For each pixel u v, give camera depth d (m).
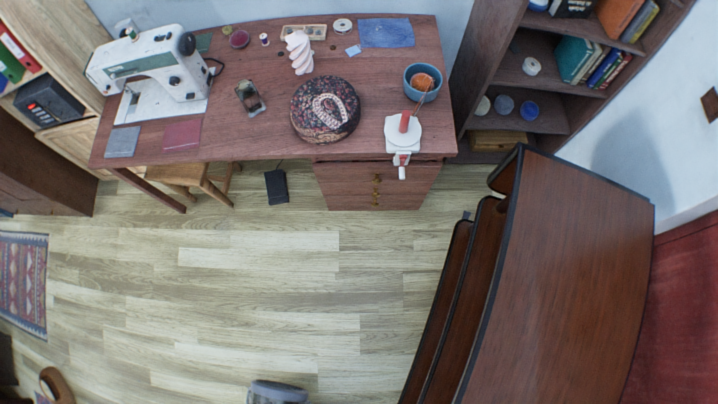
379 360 1.481
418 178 1.208
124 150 0.972
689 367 0.685
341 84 0.928
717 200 0.587
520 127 1.341
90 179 1.669
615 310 0.641
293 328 1.527
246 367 1.470
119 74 0.813
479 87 1.082
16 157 1.004
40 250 1.618
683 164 0.683
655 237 1.062
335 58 1.050
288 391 1.170
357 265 1.609
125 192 1.730
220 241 1.647
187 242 1.645
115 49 0.772
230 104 1.009
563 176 0.738
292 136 0.971
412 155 0.971
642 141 0.888
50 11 0.626
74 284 1.566
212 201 1.706
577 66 0.939
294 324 1.533
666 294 0.947
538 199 0.723
